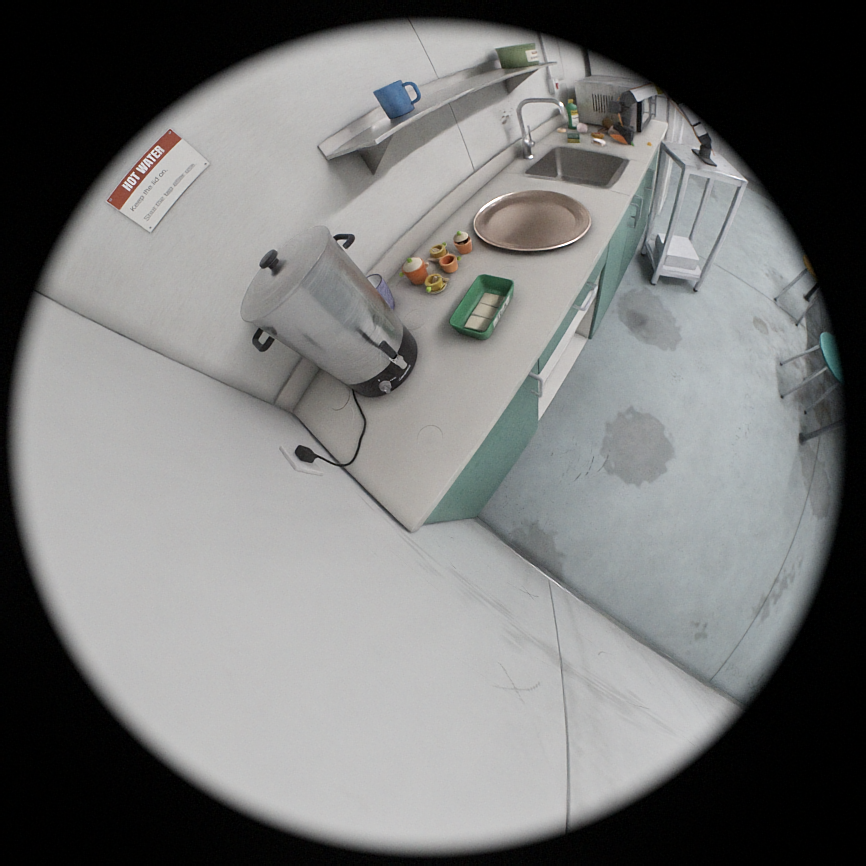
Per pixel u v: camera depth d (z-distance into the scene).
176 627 0.116
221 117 0.219
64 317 0.192
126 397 0.256
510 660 0.337
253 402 0.694
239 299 0.550
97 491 0.133
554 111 0.744
